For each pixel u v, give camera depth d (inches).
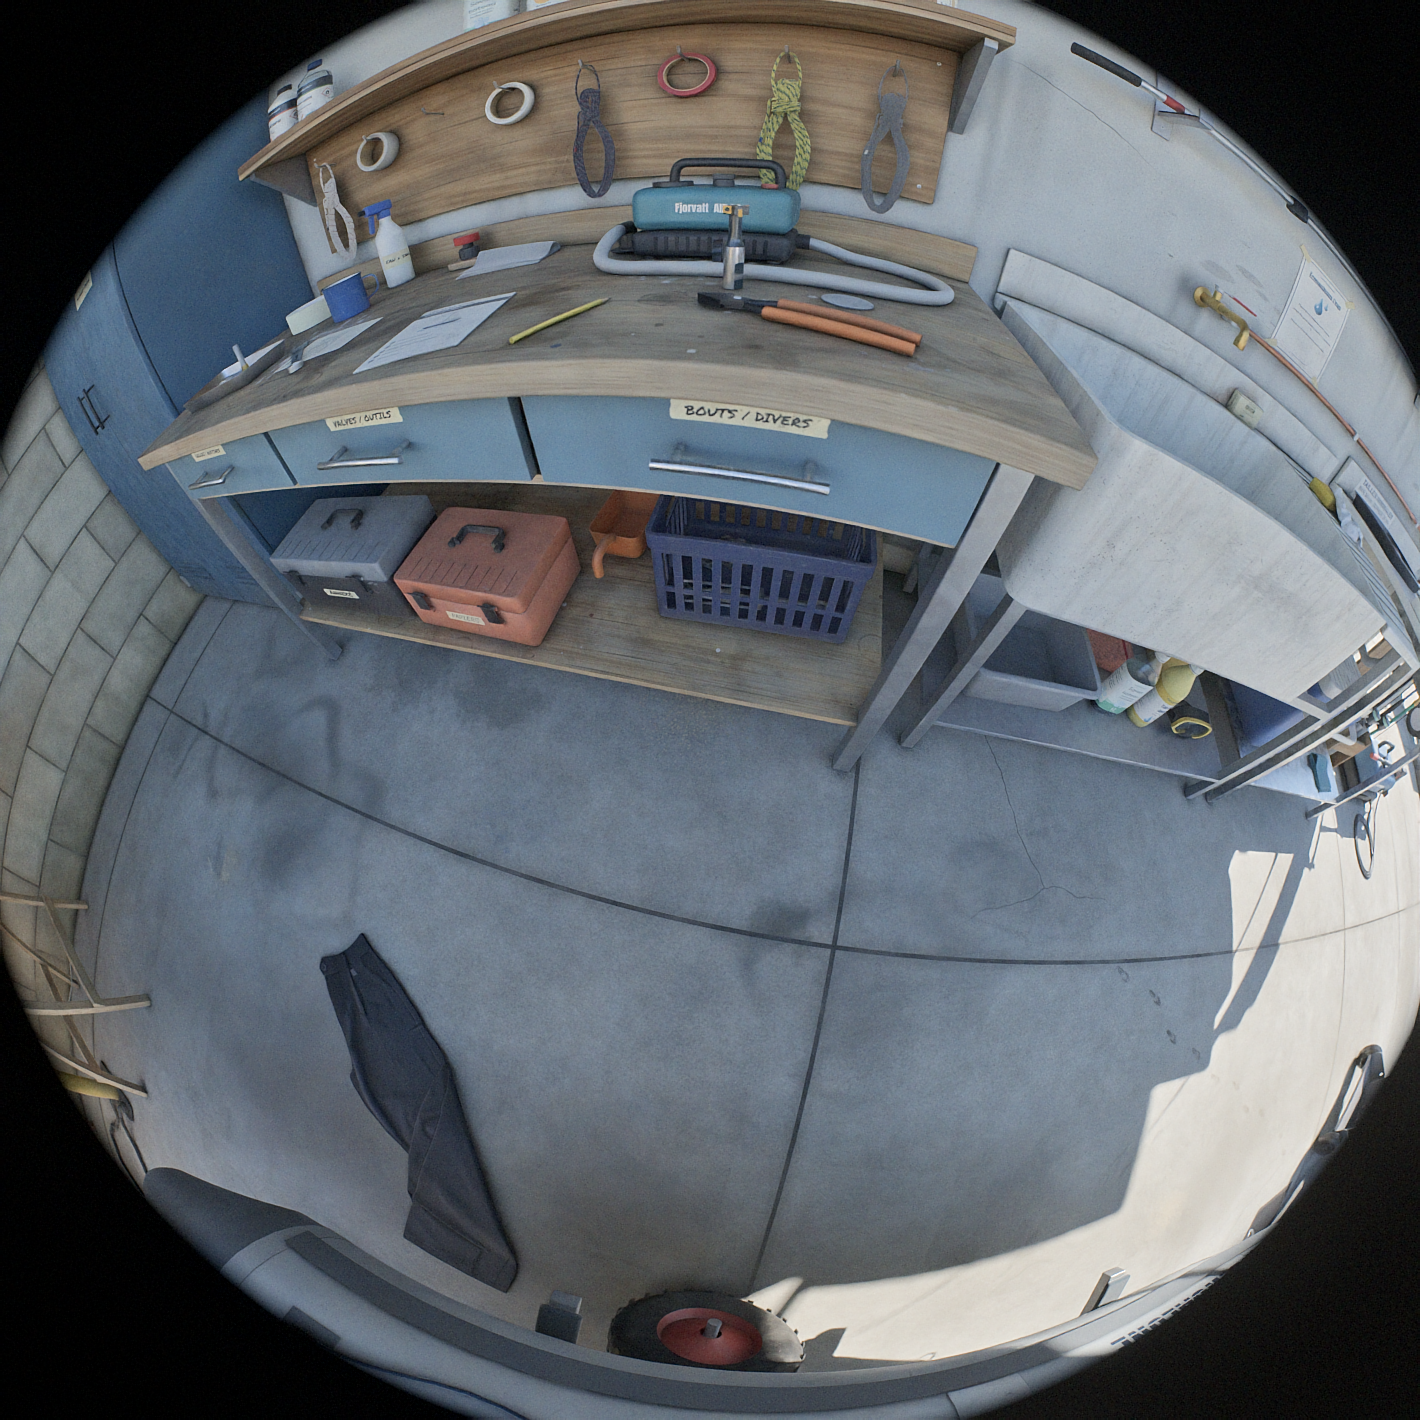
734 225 15.06
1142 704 37.21
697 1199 24.55
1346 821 36.58
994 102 11.61
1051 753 43.63
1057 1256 17.41
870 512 18.41
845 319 15.36
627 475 19.21
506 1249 19.82
